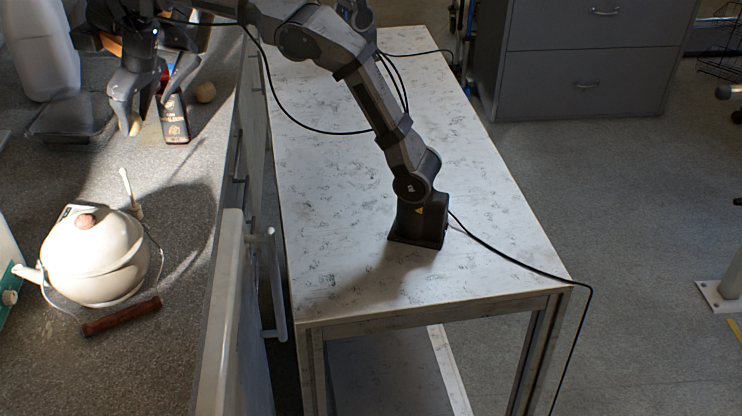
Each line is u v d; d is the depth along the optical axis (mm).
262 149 2508
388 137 982
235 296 1117
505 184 1225
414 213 1058
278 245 2407
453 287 1022
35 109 1431
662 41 2857
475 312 1031
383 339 1765
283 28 908
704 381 1970
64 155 1300
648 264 2351
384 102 959
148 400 873
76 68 1463
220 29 1750
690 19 2801
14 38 1333
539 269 1054
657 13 2766
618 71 2938
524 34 2776
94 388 887
